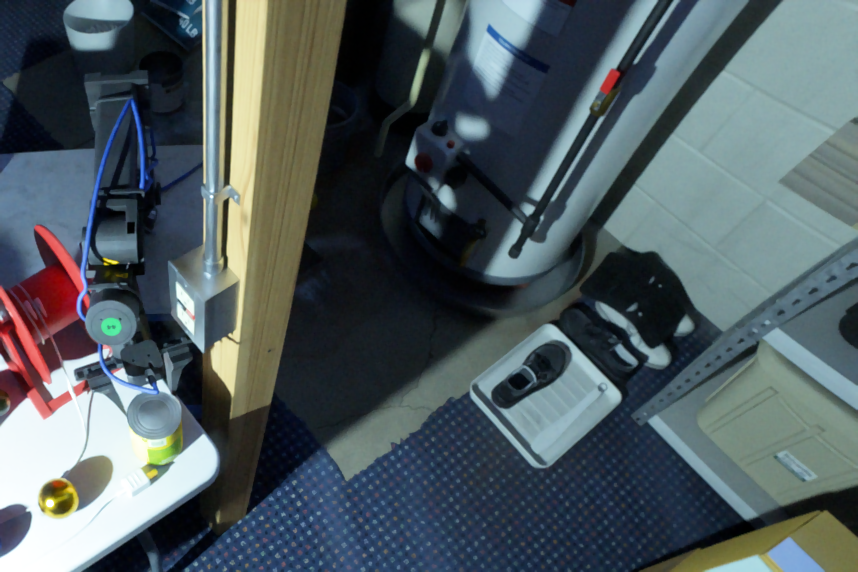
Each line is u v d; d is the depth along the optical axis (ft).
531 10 3.985
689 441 5.324
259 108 1.827
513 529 5.447
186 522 5.782
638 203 6.100
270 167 2.075
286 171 2.141
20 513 3.403
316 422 6.051
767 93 4.703
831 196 4.434
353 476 5.809
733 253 5.513
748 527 5.197
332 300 6.554
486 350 6.173
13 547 3.346
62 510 3.242
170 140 7.628
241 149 2.025
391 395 6.085
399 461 5.808
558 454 5.607
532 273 5.971
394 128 7.348
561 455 5.551
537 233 5.430
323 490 5.775
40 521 3.389
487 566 5.347
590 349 5.926
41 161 4.754
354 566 5.479
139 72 2.961
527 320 6.261
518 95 4.466
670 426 5.399
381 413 6.023
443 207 5.944
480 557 5.385
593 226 6.644
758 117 4.821
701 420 5.289
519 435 5.765
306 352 6.348
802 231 4.962
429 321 6.359
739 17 4.601
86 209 4.525
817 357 4.040
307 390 6.188
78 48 7.801
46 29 8.719
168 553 5.687
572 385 5.904
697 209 5.600
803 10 4.313
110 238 2.764
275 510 5.747
